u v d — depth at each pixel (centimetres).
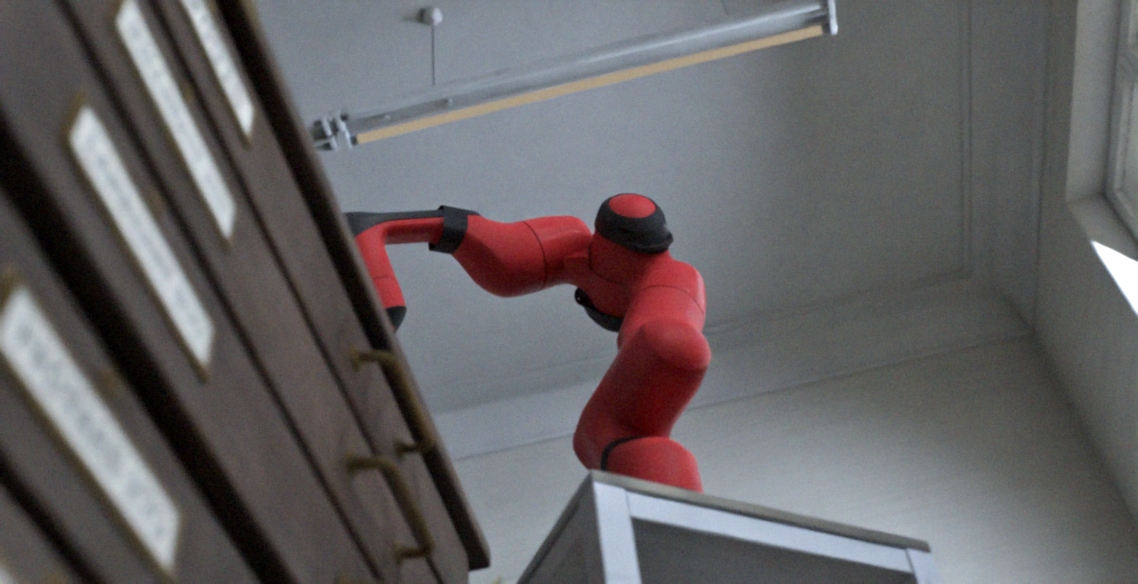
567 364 529.3
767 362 525.7
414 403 97.7
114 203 57.1
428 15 412.7
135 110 62.5
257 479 68.3
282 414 76.8
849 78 446.5
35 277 48.5
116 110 61.3
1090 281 428.3
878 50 439.6
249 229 76.7
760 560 120.0
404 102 368.3
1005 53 437.7
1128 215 413.4
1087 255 425.6
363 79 429.7
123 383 54.4
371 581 85.9
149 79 64.8
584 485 116.4
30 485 44.7
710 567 125.6
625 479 116.8
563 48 428.5
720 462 498.3
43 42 53.6
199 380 63.2
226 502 65.6
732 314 519.9
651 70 368.1
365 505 88.9
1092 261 421.9
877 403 502.3
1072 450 463.7
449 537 114.4
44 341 47.7
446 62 428.1
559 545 118.9
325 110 436.7
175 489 57.3
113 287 55.5
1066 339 469.4
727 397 521.3
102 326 56.6
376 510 91.5
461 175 460.6
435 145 450.7
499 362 526.7
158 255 60.9
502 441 529.8
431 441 100.8
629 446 146.8
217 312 68.0
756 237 492.9
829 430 497.7
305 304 85.4
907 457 479.1
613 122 450.8
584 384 532.8
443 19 417.0
